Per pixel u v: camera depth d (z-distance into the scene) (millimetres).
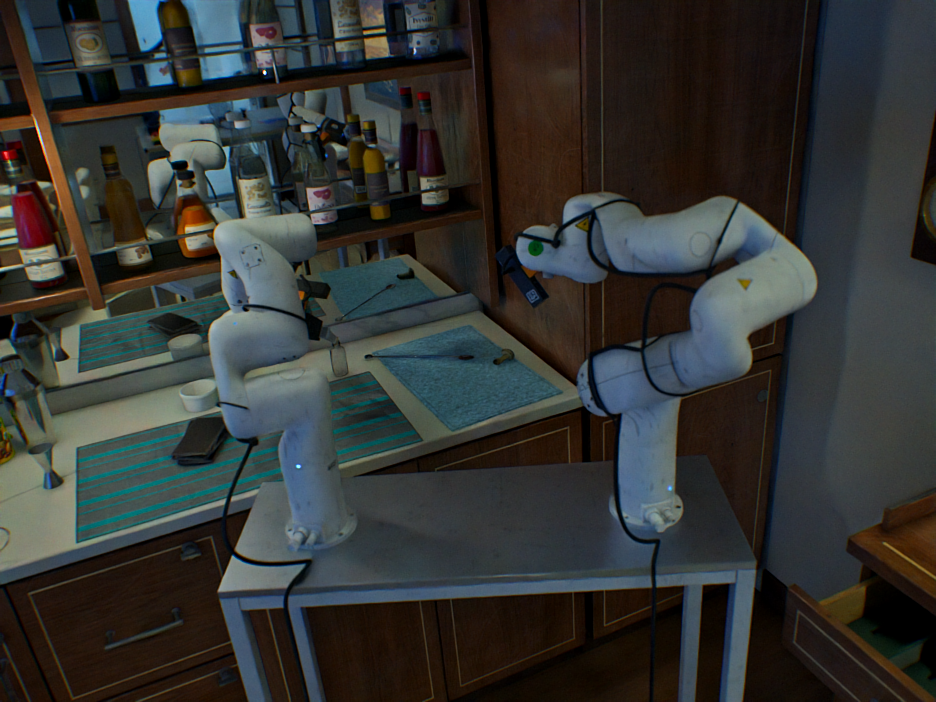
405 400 1883
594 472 1506
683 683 1757
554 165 1762
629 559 1282
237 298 1550
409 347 2138
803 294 994
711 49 1660
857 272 1826
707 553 1281
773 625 2363
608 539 1330
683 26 1612
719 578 1274
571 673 2261
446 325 2262
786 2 1693
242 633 1328
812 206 1901
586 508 1410
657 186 1733
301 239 1388
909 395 1776
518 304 2127
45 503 1611
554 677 2253
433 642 1969
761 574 2459
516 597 2030
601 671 2260
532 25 1702
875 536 1392
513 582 1281
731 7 1642
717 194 1810
